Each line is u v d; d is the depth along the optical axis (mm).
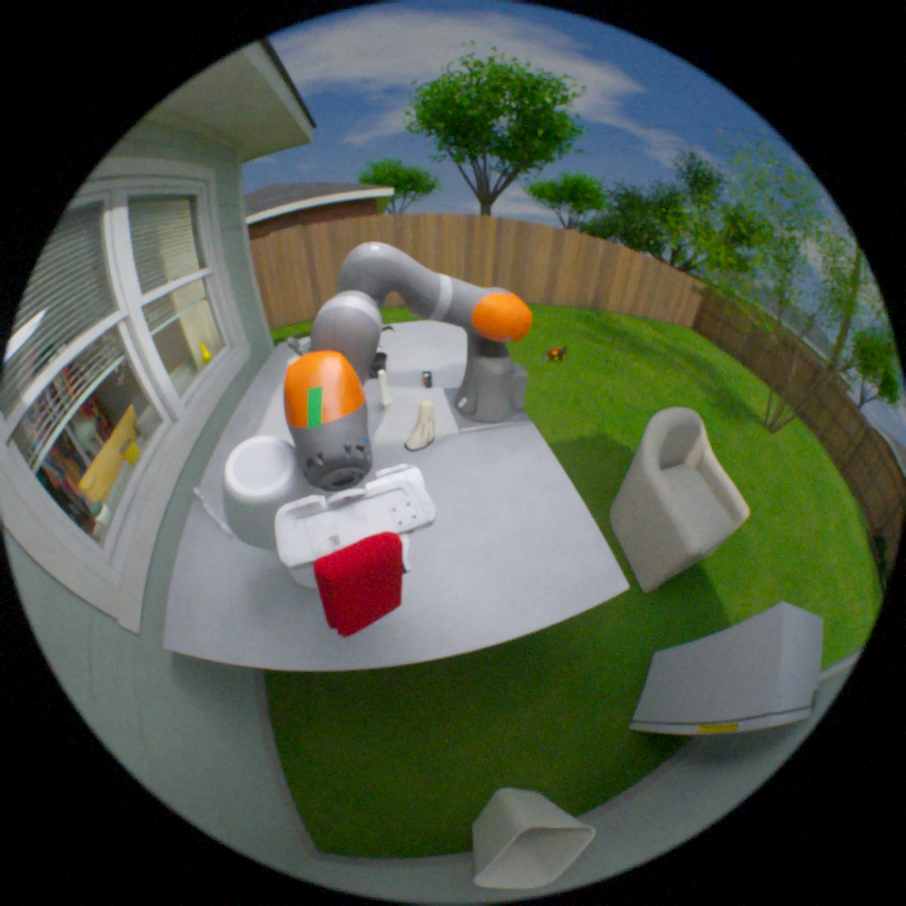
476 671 972
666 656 812
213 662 560
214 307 1009
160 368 618
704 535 995
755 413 2833
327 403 320
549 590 560
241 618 451
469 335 853
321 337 413
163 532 572
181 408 768
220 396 1073
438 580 580
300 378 324
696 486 1220
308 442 305
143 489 510
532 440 925
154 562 484
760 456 2036
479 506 730
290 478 356
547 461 855
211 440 988
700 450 1329
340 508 303
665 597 1151
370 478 787
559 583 571
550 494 761
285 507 276
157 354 590
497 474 812
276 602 500
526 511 720
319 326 406
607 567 592
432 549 636
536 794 454
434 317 670
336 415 320
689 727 356
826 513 1201
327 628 478
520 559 620
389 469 353
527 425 982
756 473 1810
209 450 963
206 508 570
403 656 452
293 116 519
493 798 469
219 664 585
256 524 333
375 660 441
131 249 280
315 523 287
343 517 297
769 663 233
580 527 681
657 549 1119
